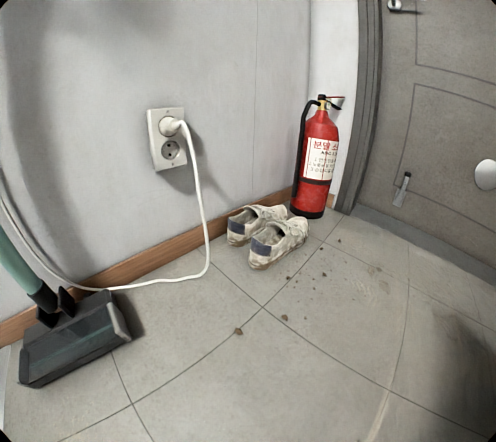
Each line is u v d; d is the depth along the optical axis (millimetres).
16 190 109
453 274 309
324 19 343
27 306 138
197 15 186
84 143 181
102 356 173
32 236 145
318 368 198
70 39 80
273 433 115
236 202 519
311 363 208
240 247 469
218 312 296
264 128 476
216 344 240
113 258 290
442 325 195
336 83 468
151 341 226
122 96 193
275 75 408
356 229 557
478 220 303
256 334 260
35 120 102
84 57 113
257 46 317
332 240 501
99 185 228
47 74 84
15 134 84
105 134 203
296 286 354
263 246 358
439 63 222
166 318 272
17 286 122
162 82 230
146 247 347
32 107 90
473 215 319
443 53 190
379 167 596
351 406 132
